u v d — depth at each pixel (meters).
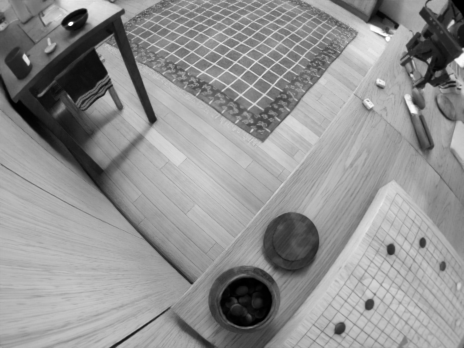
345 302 0.385
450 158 0.555
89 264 0.349
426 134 0.548
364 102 0.587
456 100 0.643
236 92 1.504
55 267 0.244
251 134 1.410
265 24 1.750
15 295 0.140
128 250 0.675
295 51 1.647
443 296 0.372
